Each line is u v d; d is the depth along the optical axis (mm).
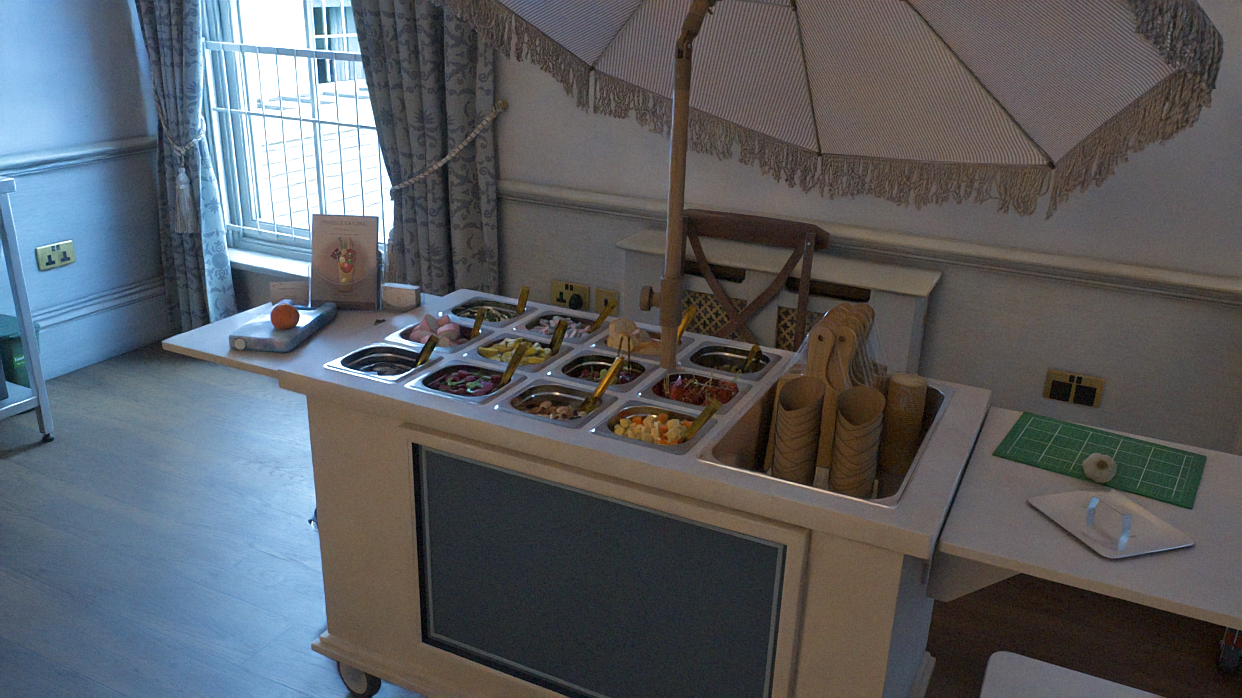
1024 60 1752
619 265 3299
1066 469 1622
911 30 1925
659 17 2258
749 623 1601
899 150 2249
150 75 3973
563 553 1733
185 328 4211
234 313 4121
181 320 4289
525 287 2202
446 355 1970
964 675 2336
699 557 1605
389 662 2027
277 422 3503
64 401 3612
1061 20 1589
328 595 2067
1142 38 1269
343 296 2257
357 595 2025
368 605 2019
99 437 3351
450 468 1791
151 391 3720
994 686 1848
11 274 3096
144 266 4115
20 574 2598
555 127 3246
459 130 3278
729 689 1661
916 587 1694
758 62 2258
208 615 2460
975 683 2311
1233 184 2446
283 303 2046
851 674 1550
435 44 3206
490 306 2305
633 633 1717
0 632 2374
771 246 3019
